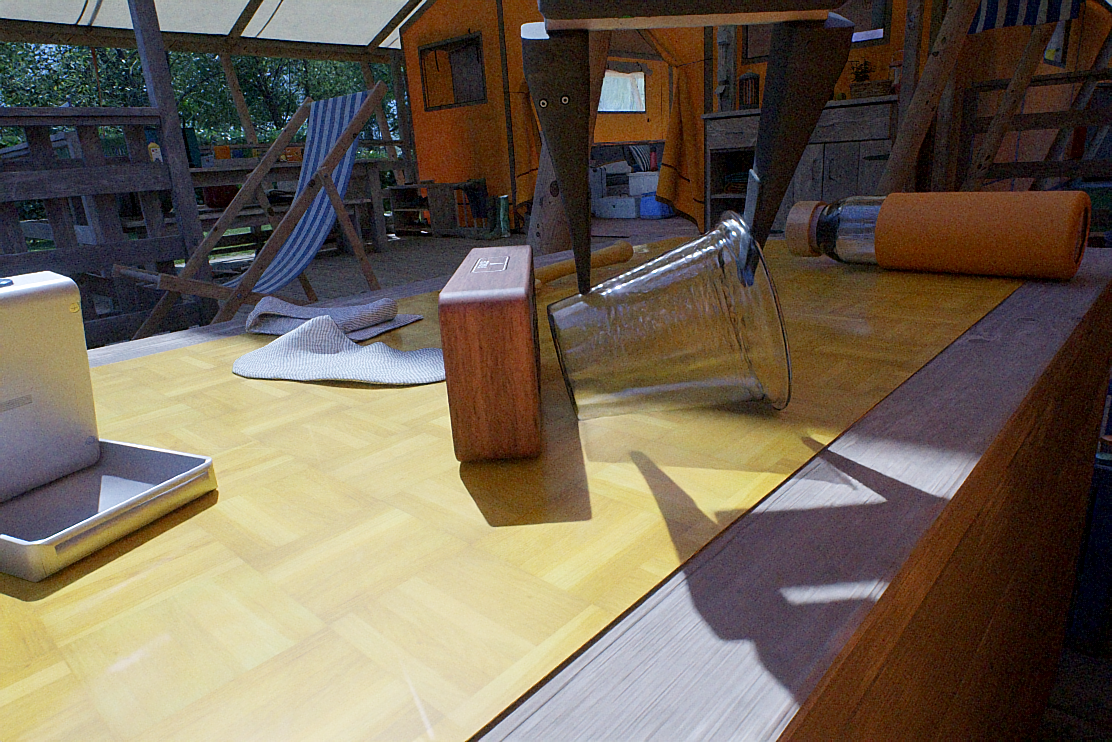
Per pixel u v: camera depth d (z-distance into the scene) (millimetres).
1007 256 555
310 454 310
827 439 290
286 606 202
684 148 5224
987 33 4634
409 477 280
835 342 427
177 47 6162
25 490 279
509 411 274
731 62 4604
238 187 11068
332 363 435
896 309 498
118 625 198
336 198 2401
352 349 467
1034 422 356
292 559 226
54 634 196
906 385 350
